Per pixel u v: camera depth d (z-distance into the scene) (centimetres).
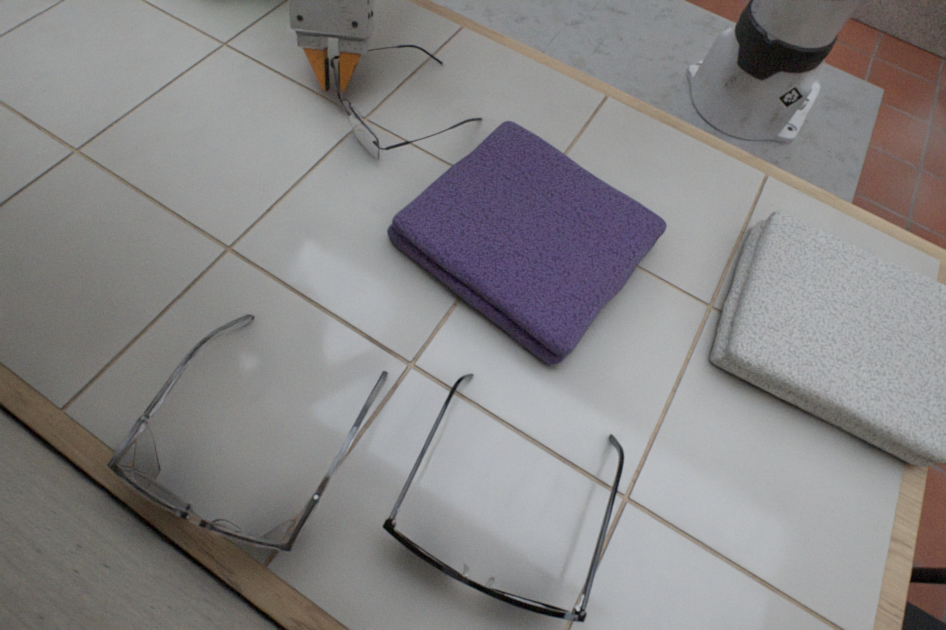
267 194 51.5
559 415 43.9
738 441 44.3
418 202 48.1
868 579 40.0
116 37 59.8
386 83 60.3
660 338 48.2
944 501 120.8
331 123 56.6
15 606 17.2
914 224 161.1
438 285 48.6
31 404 40.4
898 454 43.7
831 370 43.8
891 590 39.9
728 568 39.5
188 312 45.0
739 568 39.7
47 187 49.5
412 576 37.3
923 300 48.2
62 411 40.4
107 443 39.4
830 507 42.3
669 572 39.0
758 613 38.2
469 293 46.0
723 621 37.7
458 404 43.5
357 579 36.8
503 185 49.7
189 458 39.5
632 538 39.9
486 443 42.2
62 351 42.3
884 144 177.2
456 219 47.6
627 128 60.5
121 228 48.2
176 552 37.3
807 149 76.1
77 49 58.4
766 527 41.1
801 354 44.2
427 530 38.8
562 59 80.1
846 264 49.1
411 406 43.1
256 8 64.4
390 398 43.2
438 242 46.0
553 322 43.5
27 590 18.6
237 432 40.8
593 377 45.8
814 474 43.5
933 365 45.0
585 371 46.0
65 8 61.3
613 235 48.2
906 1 197.6
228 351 43.7
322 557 37.3
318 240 49.6
